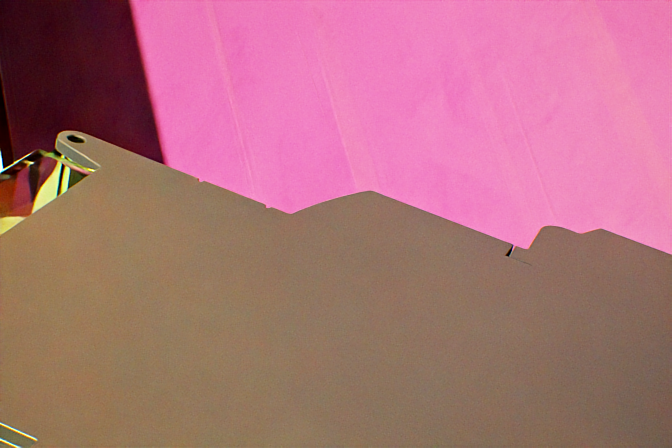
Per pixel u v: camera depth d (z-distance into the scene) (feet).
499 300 0.454
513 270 0.474
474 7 0.891
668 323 0.468
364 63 0.951
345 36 0.970
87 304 0.396
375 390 0.394
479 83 0.876
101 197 0.450
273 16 1.028
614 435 0.403
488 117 0.865
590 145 0.808
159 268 0.422
